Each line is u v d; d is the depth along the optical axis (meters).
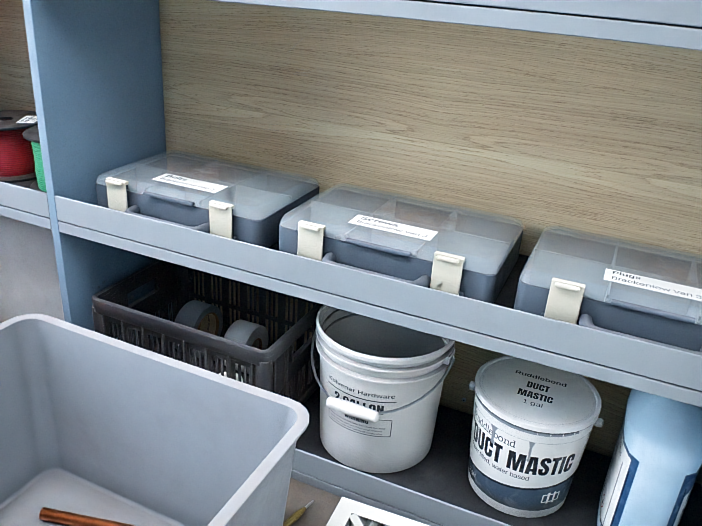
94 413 1.001
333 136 1.178
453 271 0.890
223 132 1.273
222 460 0.916
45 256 1.298
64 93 1.070
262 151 1.251
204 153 1.310
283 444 0.770
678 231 0.992
